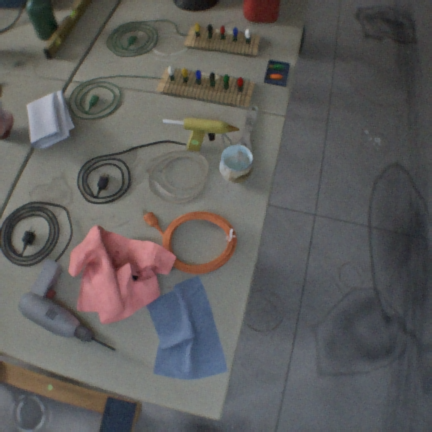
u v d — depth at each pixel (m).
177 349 0.999
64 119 1.252
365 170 2.109
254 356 1.700
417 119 2.274
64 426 1.546
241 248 1.120
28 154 1.253
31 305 0.969
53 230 1.134
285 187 2.056
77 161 1.236
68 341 1.000
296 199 2.028
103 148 1.257
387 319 1.769
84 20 1.537
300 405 1.610
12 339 0.995
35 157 1.243
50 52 1.414
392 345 1.717
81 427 1.549
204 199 1.183
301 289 1.831
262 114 1.321
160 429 1.560
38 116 1.259
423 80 2.420
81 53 1.448
